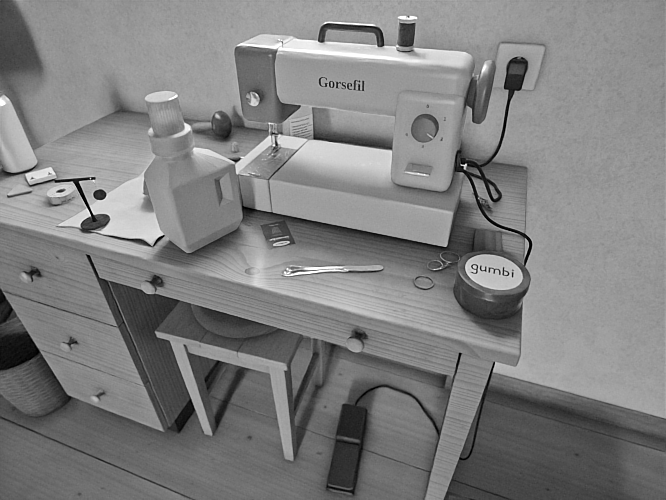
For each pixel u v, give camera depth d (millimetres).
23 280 885
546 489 1141
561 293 1105
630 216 937
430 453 1219
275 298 649
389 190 724
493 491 1138
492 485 1150
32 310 1023
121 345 968
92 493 1144
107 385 1125
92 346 1022
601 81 815
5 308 1453
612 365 1178
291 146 864
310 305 630
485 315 592
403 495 1132
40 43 1223
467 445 1237
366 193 717
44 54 1241
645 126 832
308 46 689
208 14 1005
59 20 1157
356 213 734
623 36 765
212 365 1345
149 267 715
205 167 665
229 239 747
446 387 1378
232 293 725
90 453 1229
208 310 994
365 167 790
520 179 905
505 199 842
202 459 1213
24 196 869
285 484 1157
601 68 803
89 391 1192
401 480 1162
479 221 783
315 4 912
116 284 893
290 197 764
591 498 1122
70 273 865
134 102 1228
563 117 872
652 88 794
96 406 1347
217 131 1052
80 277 860
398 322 593
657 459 1200
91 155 1015
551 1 772
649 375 1155
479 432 1267
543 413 1313
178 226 670
